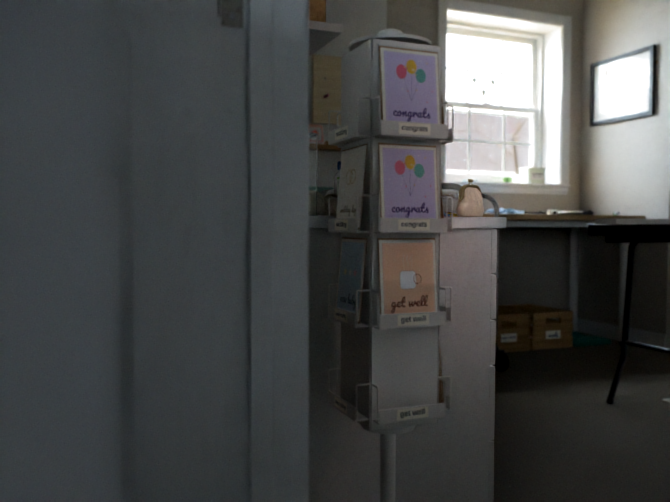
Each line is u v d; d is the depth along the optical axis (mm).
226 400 898
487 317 1507
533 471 1947
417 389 1142
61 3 149
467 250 1480
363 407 1134
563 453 2103
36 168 147
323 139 3691
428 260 1132
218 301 846
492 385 1522
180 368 829
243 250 899
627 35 4138
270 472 915
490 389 1520
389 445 1187
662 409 2615
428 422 1153
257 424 905
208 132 832
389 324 1087
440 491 1478
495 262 1512
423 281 1126
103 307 158
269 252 901
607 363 3498
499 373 3252
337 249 1361
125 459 812
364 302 1124
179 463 833
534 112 4608
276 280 918
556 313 3922
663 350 2489
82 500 156
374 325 1106
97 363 157
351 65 1163
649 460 2041
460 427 1491
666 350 2477
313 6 1384
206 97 829
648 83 3979
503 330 3783
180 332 827
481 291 1498
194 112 824
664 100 3886
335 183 1469
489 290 1506
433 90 1116
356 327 1099
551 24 4399
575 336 4271
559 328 3935
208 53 828
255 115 886
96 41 155
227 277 892
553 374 3233
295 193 924
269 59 891
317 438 1361
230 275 893
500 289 4329
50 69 148
